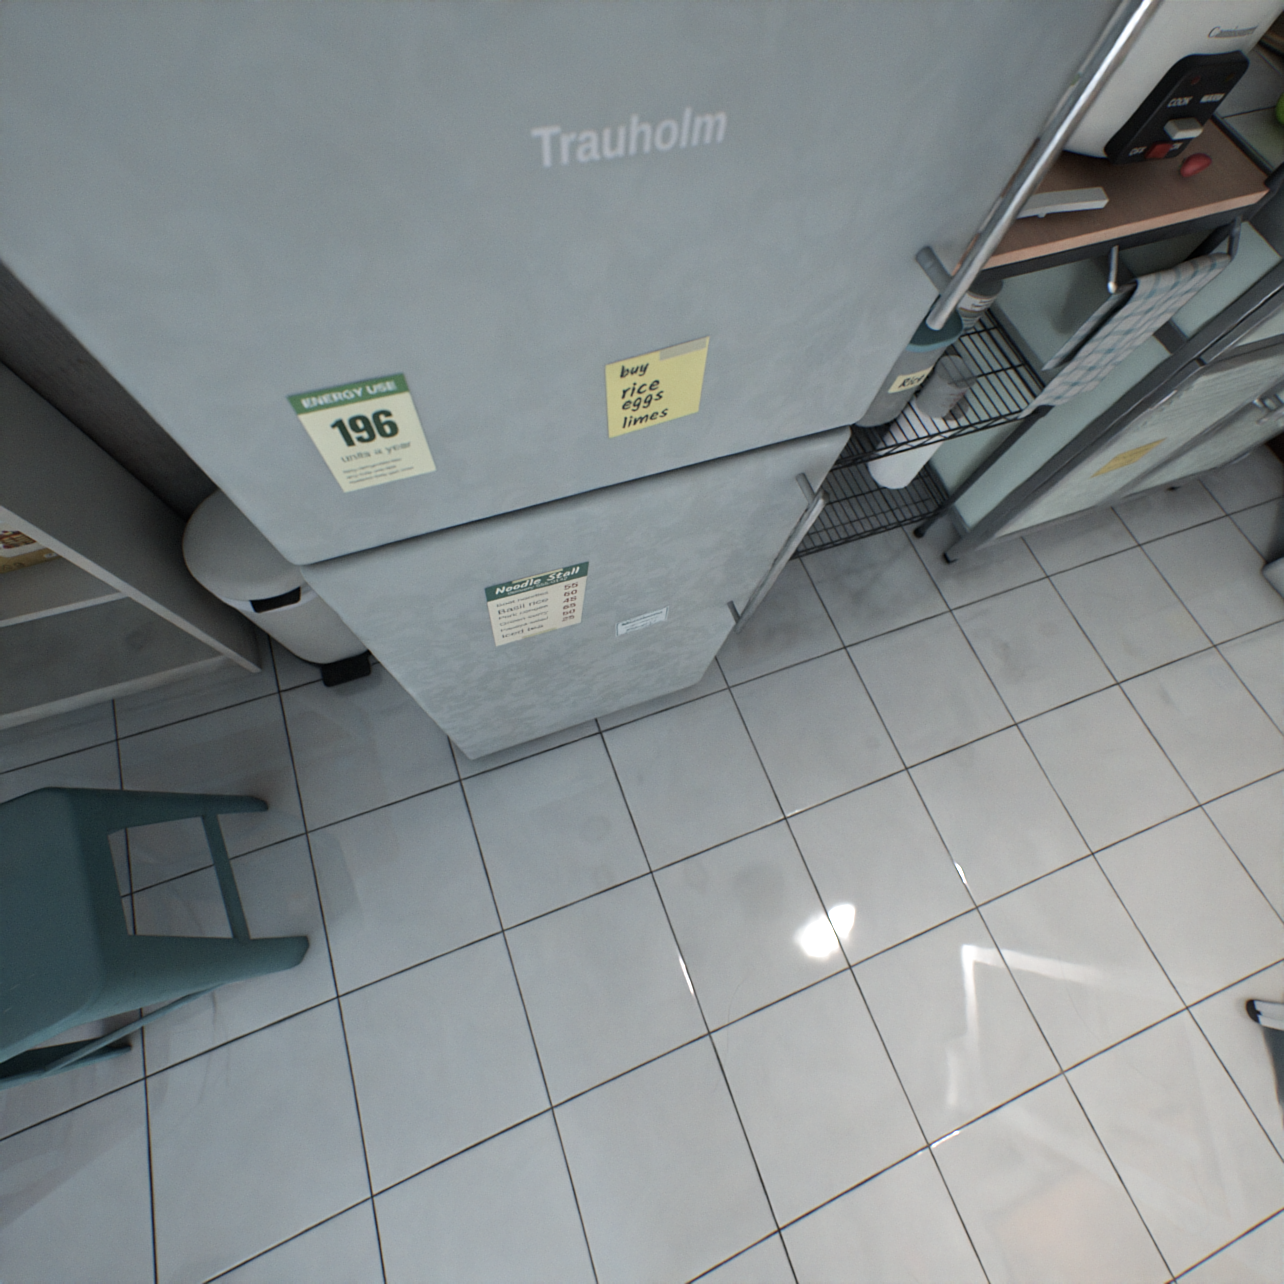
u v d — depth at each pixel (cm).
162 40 19.3
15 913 70.5
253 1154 99.7
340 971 109.5
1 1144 98.1
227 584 95.5
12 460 75.3
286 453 35.0
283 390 31.3
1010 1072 113.3
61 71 19.2
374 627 57.4
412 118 23.0
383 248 26.7
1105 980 120.4
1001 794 131.9
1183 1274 105.5
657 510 56.4
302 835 116.8
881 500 156.8
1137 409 100.9
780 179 30.4
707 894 119.5
